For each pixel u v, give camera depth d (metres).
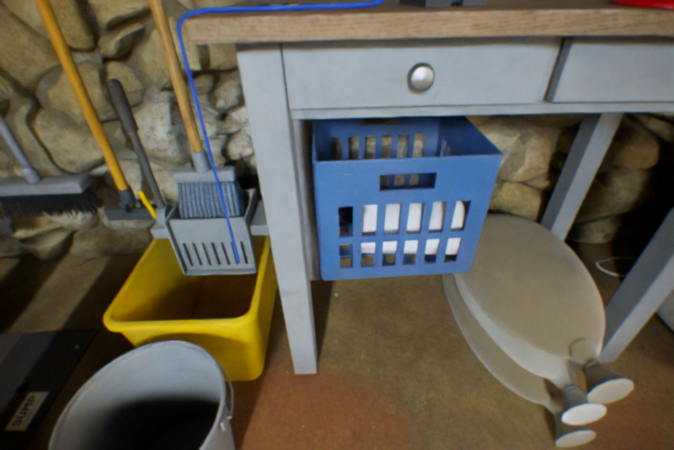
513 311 0.720
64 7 0.765
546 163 1.025
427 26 0.368
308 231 0.993
